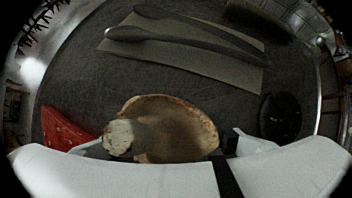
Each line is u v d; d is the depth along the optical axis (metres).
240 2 0.115
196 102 0.129
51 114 0.095
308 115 0.142
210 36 0.133
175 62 0.124
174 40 0.114
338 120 1.236
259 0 0.127
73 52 0.123
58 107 0.115
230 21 0.145
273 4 0.115
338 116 1.252
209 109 0.129
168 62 0.123
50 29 0.944
